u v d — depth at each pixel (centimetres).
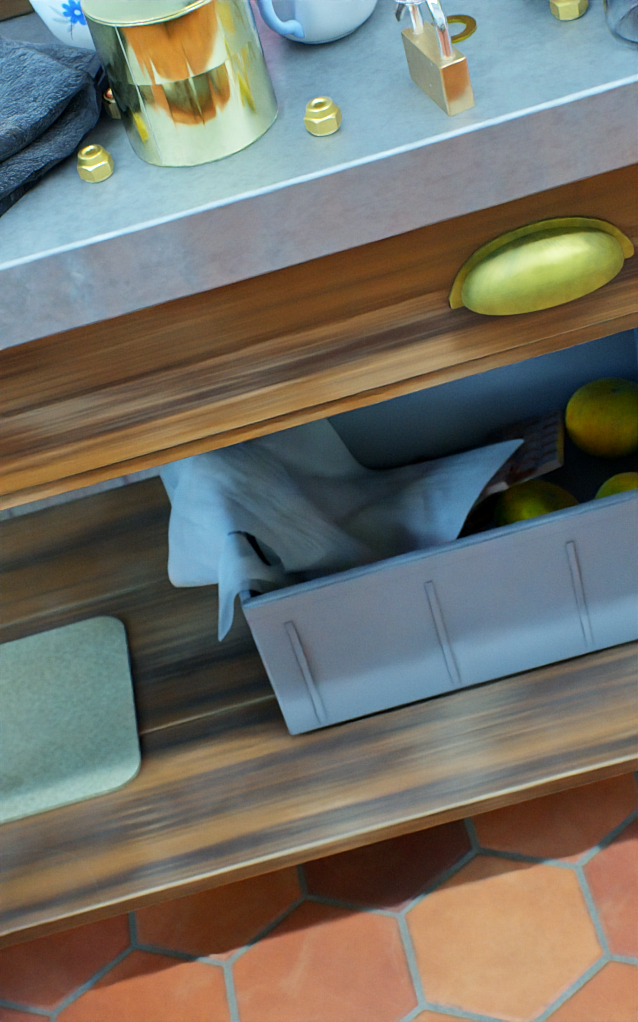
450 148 88.4
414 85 92.1
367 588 136.9
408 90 91.8
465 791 139.5
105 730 152.8
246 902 161.2
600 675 144.9
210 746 149.2
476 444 167.5
